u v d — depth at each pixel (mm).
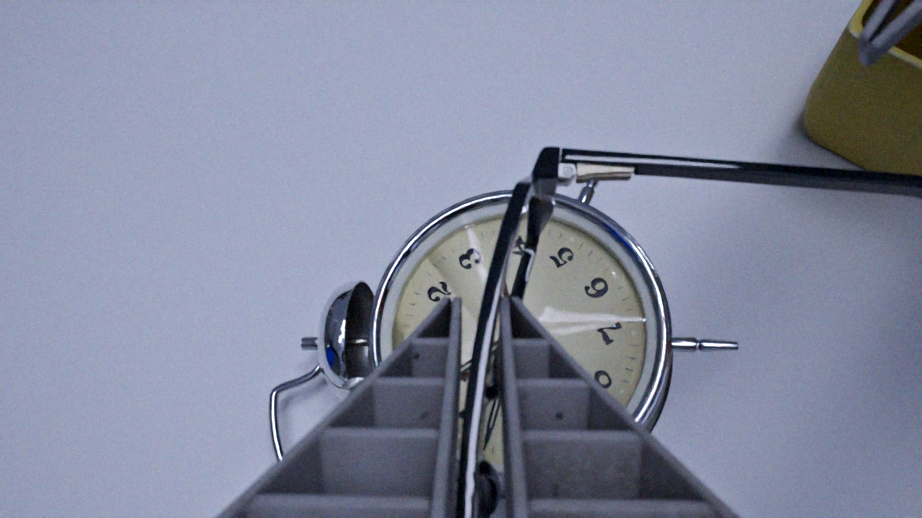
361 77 368
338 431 102
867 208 340
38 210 338
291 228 334
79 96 363
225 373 307
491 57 373
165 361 309
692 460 294
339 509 86
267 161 348
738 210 339
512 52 375
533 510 85
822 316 318
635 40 378
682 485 91
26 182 344
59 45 376
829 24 383
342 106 361
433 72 370
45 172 346
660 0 389
